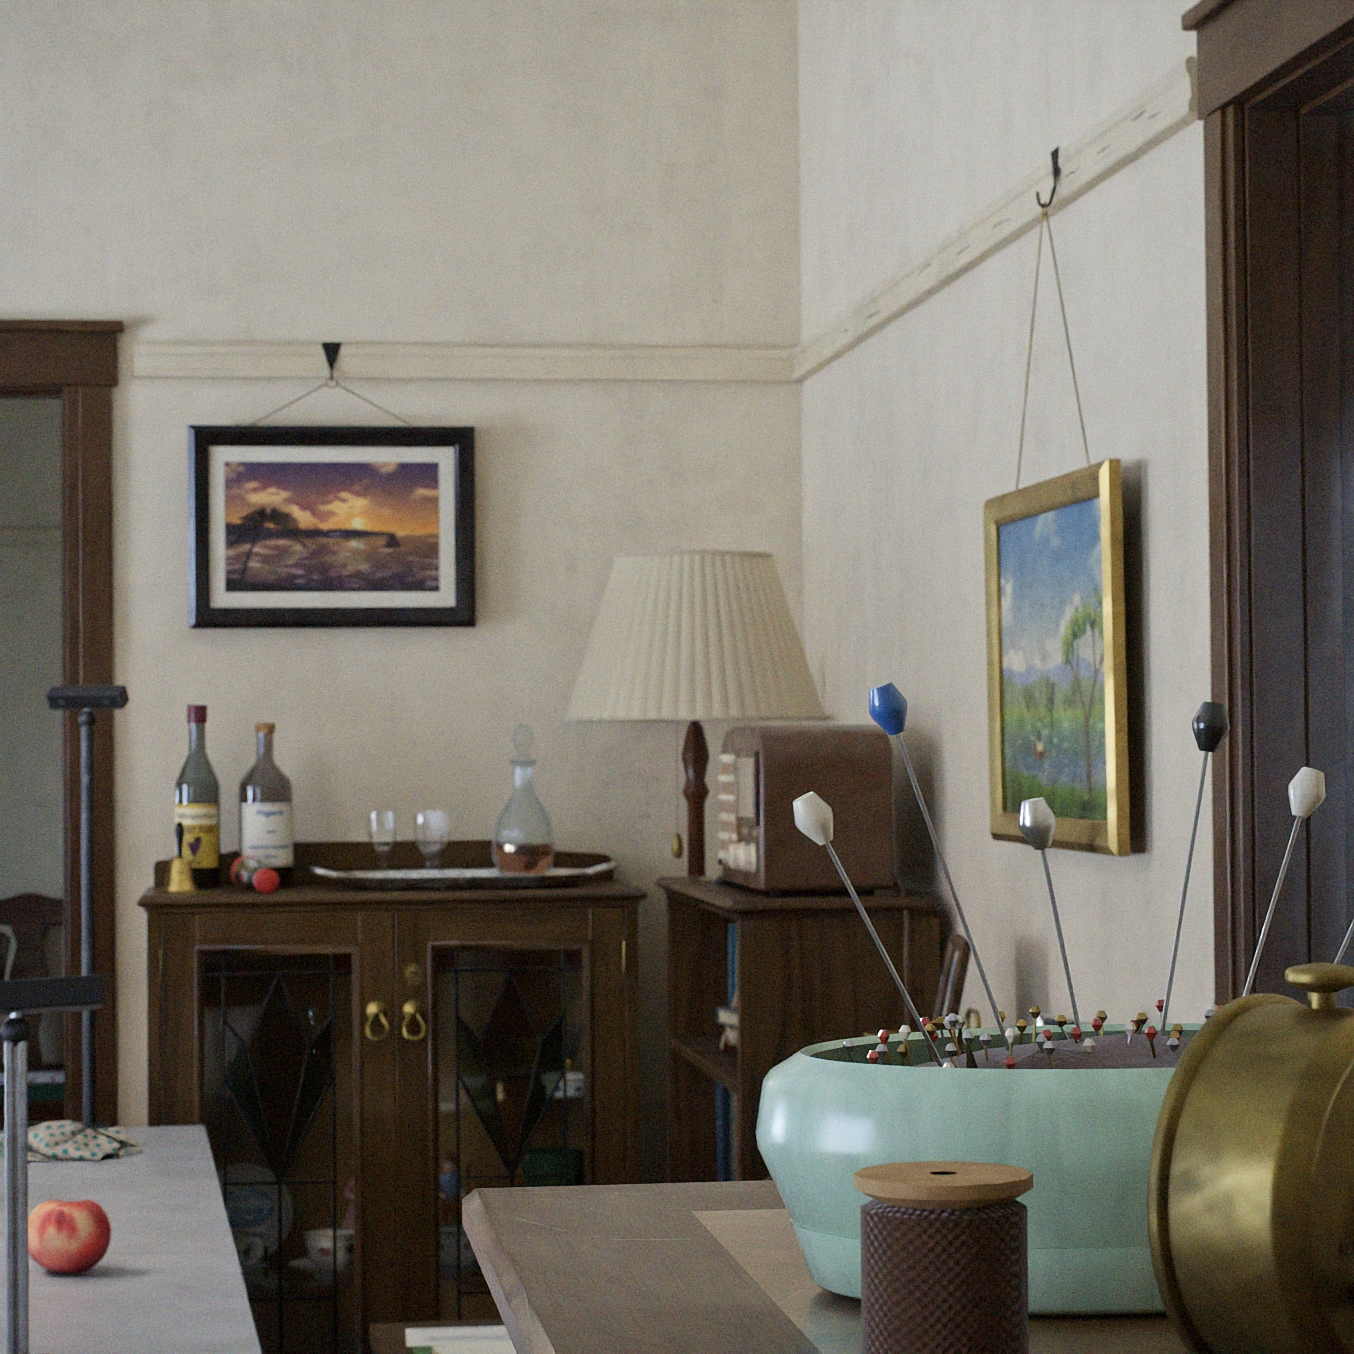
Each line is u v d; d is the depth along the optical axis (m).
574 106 5.347
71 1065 5.186
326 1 5.294
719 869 5.351
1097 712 3.384
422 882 4.940
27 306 5.216
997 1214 0.647
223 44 5.269
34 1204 3.927
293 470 5.235
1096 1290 0.756
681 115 5.371
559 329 5.335
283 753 5.256
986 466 4.029
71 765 5.197
